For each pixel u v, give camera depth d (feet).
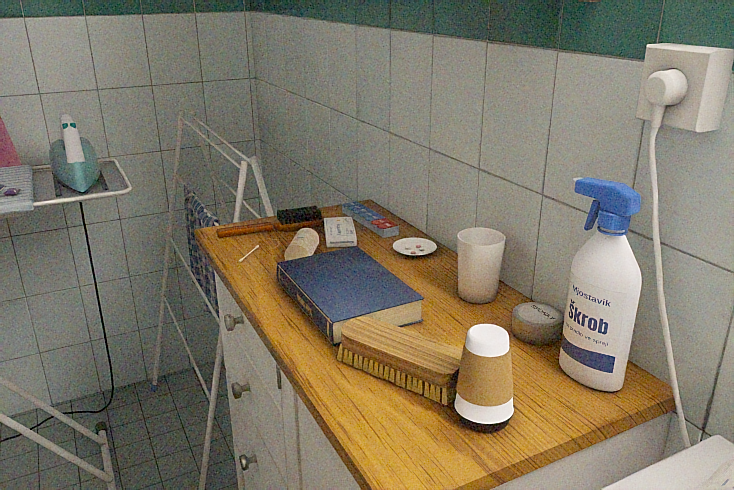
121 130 6.191
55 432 6.410
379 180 4.469
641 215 2.478
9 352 6.426
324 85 5.037
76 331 6.673
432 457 2.117
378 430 2.245
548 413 2.328
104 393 7.015
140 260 6.730
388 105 4.152
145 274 6.810
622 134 2.490
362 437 2.211
